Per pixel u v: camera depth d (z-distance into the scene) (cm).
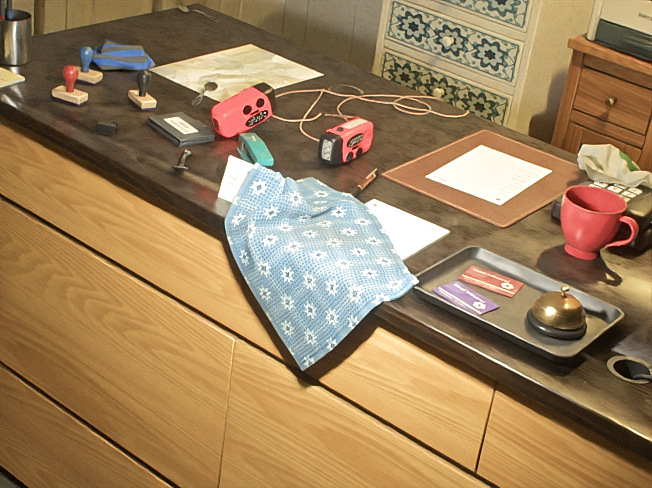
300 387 195.3
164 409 220.5
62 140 212.9
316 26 465.3
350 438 191.2
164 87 237.5
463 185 213.5
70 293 229.0
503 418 170.0
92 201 216.4
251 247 187.3
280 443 202.4
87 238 220.6
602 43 348.5
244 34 271.6
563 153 233.3
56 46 249.9
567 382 162.3
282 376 197.3
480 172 219.3
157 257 209.2
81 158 211.0
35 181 225.9
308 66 258.4
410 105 245.6
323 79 252.6
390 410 183.8
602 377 164.4
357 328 183.3
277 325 190.2
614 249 199.4
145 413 224.7
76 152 211.3
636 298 185.5
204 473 218.3
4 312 245.9
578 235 191.6
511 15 363.7
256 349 200.7
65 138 212.2
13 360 249.0
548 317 170.9
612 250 199.0
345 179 210.3
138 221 209.7
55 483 252.3
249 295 196.8
